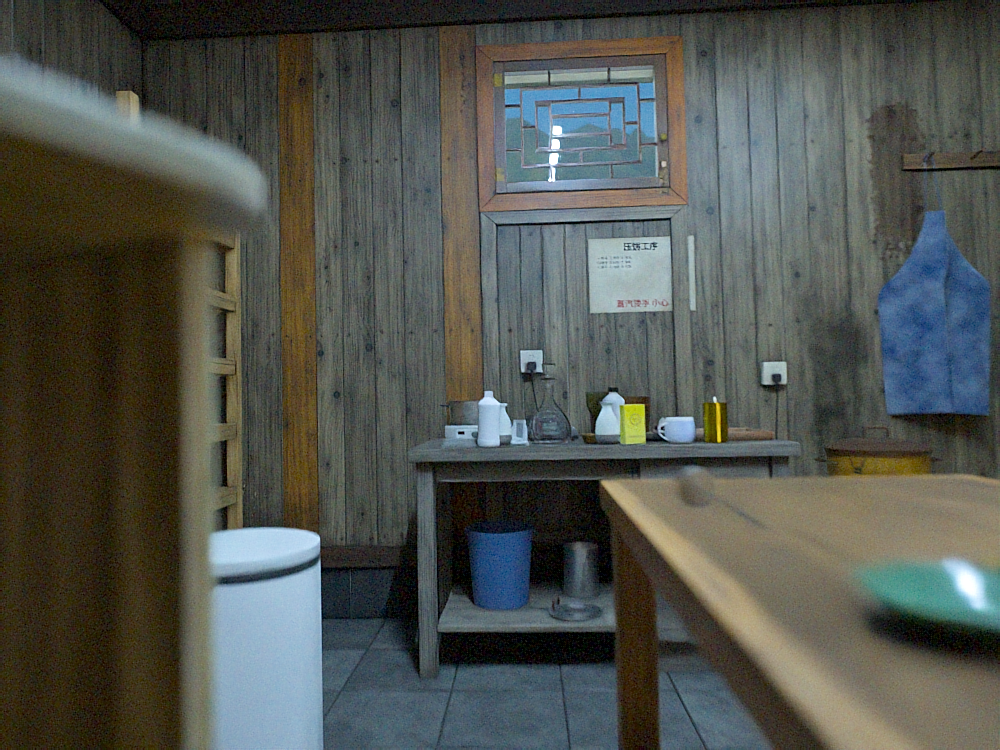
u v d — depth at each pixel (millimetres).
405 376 2767
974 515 694
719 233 2719
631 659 974
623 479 2334
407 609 2732
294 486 2774
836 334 2683
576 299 2741
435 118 2795
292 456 2779
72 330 347
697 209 2727
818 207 2703
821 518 696
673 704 1918
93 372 338
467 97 2792
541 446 2134
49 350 357
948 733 255
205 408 314
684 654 2139
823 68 2721
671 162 2716
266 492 2780
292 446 2781
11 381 373
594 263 2740
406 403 2772
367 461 2763
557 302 2744
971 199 2674
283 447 2782
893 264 2680
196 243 313
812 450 2672
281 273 2808
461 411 2453
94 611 334
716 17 2750
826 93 2717
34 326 364
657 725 969
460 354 2758
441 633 2543
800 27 2732
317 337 2791
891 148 2695
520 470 2156
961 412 2552
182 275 308
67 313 350
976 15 2697
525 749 1696
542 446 2133
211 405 317
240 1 2824
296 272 2804
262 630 1229
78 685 339
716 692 1987
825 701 285
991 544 573
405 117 2802
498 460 2107
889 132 2698
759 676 332
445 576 2624
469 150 2784
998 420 2640
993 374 2647
